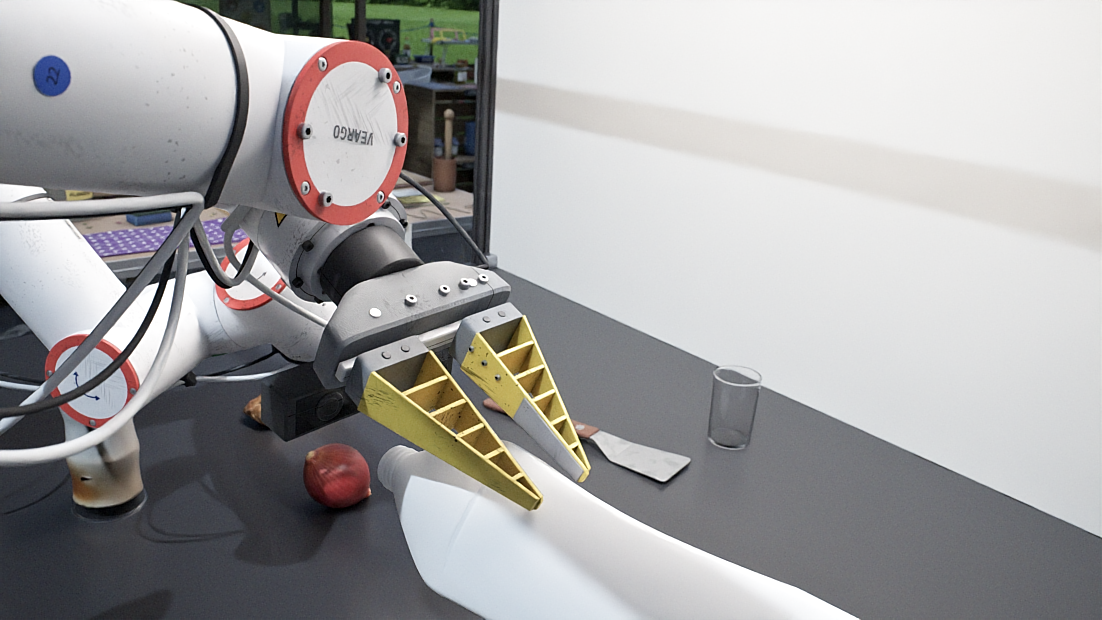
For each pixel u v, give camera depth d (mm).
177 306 366
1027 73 981
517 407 455
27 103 252
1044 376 1023
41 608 782
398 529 942
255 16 4477
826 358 1264
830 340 1253
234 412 1175
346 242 466
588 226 1627
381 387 415
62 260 663
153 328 699
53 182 287
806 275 1267
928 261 1115
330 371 426
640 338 1530
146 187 317
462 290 474
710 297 1420
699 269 1429
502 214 1836
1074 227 969
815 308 1264
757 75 1274
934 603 870
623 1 1460
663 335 1520
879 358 1195
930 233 1107
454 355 479
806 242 1257
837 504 1042
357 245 465
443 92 4979
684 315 1473
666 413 1253
